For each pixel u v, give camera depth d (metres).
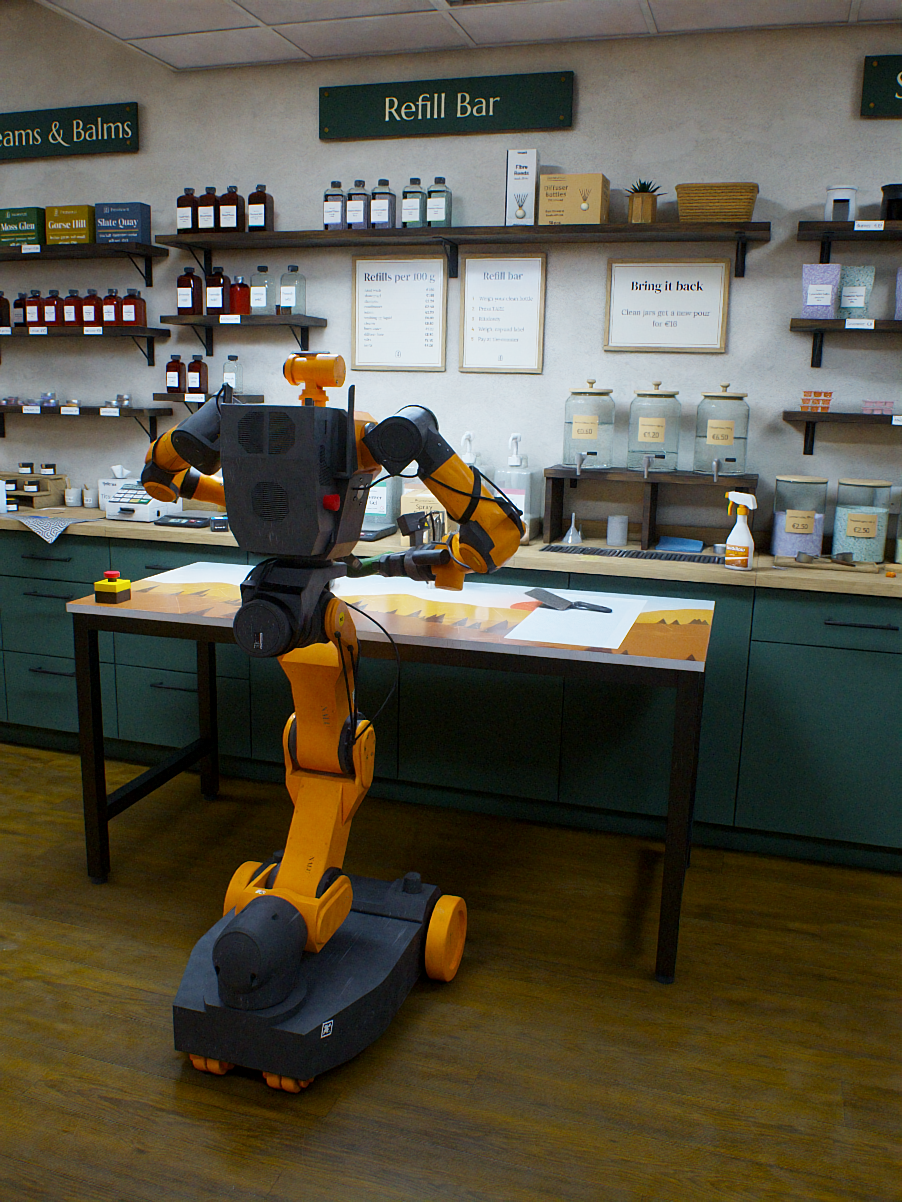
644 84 3.269
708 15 3.047
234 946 1.995
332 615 2.105
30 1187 1.783
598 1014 2.349
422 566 2.367
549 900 2.876
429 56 3.452
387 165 3.567
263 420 1.934
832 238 3.140
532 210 3.326
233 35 3.334
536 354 3.533
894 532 3.307
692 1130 1.975
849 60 3.081
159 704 3.685
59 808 3.401
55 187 3.970
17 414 4.222
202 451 2.103
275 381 3.850
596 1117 2.008
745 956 2.605
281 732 3.556
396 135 3.537
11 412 3.993
